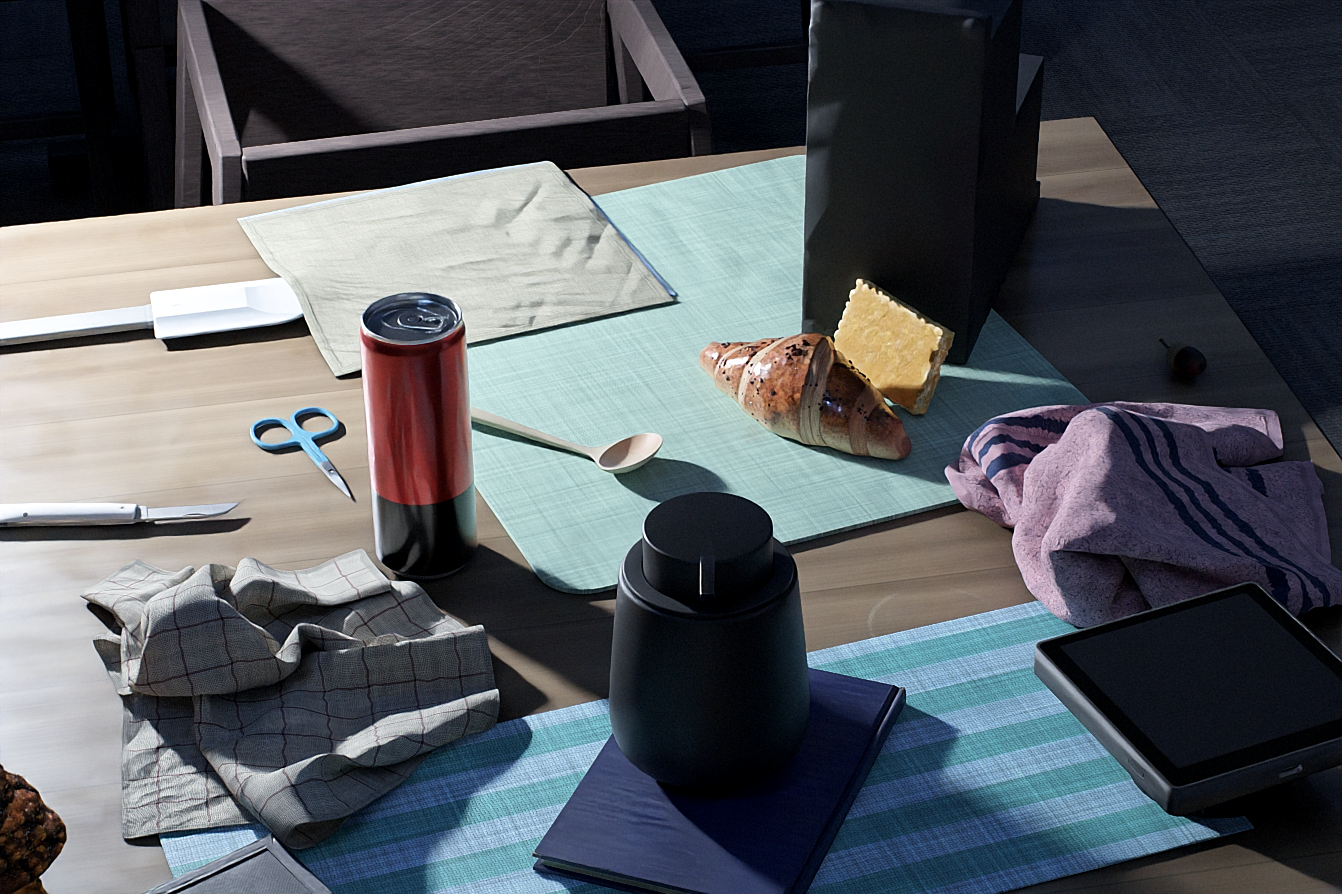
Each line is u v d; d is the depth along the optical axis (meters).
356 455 1.848
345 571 1.731
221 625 1.614
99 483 1.825
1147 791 1.498
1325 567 1.705
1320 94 3.974
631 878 1.497
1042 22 4.174
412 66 2.551
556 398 1.894
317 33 2.517
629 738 1.540
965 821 1.546
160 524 1.787
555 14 2.557
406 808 1.560
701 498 1.531
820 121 1.865
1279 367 3.396
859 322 1.896
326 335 1.961
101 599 1.698
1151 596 1.669
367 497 1.809
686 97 2.311
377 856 1.529
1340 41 4.110
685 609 1.491
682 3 4.242
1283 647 1.572
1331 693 1.538
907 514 1.783
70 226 2.100
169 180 3.082
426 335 1.662
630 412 1.879
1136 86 4.002
